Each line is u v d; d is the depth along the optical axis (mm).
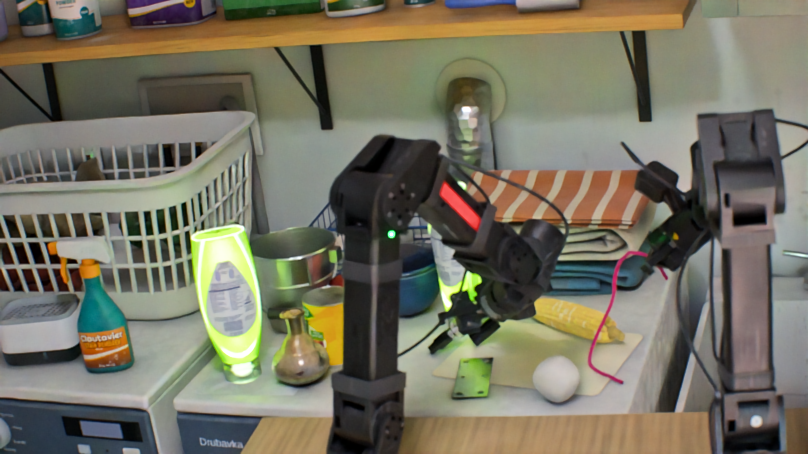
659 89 2404
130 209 2193
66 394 2070
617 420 1709
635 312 2093
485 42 2478
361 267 1520
